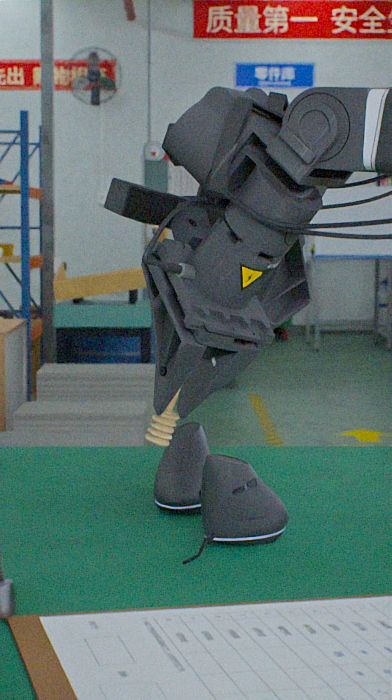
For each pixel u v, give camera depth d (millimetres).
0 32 14052
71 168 14176
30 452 1561
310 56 14117
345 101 1007
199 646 824
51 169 7086
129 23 14063
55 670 780
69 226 14225
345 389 9449
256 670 779
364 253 12342
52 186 7094
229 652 812
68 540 1120
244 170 1080
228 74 14120
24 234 6883
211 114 1073
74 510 1240
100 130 14148
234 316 1097
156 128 14155
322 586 978
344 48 14115
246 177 1093
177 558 1060
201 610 902
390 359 11643
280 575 1008
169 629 859
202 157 1070
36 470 1445
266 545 1104
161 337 1132
